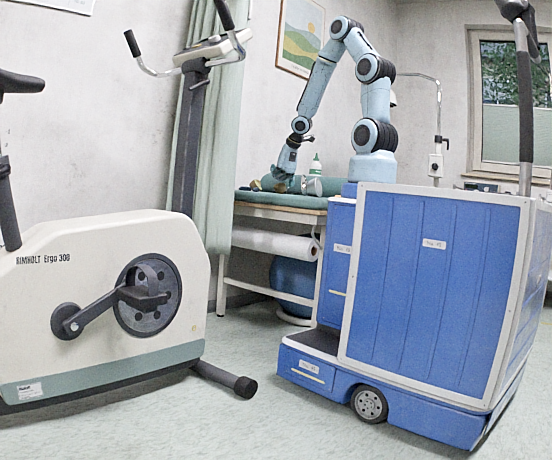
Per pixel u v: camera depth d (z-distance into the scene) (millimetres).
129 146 1605
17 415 847
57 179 1375
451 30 3111
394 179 1315
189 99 1176
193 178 1224
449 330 884
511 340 775
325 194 1855
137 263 1032
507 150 2989
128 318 1021
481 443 904
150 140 1680
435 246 919
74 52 1330
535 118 2799
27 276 785
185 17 1701
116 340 996
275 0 2145
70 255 873
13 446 709
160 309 1106
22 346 776
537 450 804
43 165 1321
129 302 895
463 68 3084
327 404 1192
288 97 2344
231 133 1549
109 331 977
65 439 812
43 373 821
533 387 1214
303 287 1886
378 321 1029
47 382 828
